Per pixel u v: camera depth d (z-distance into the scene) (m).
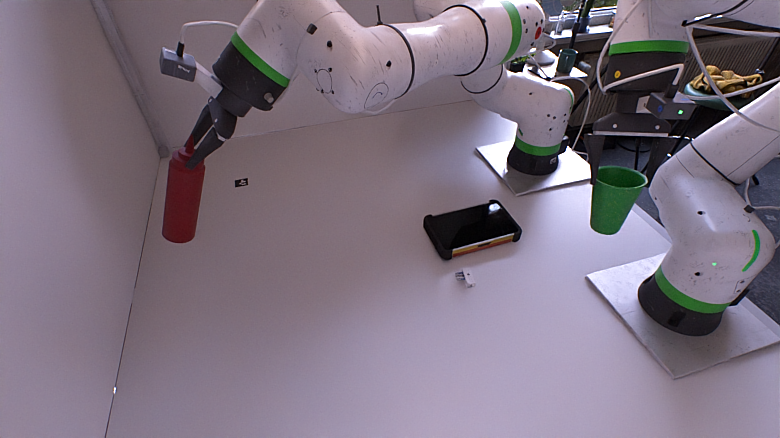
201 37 1.217
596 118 3.046
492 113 1.554
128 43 1.173
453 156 1.342
